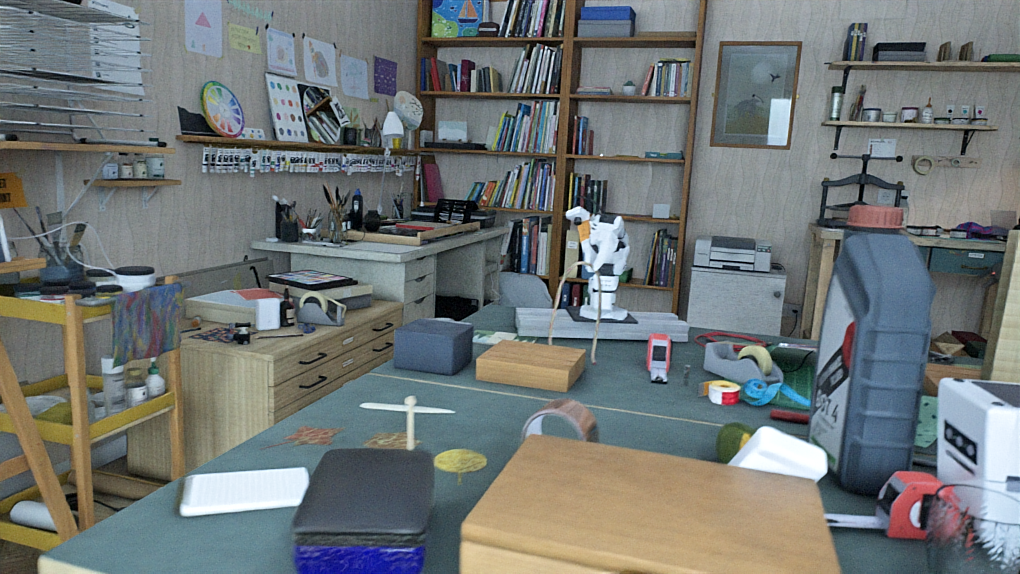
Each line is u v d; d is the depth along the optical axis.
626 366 1.423
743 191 4.498
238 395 2.315
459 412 1.120
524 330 1.605
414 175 4.824
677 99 4.255
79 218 2.380
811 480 0.761
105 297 1.850
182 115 2.770
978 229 3.993
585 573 0.607
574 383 1.297
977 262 3.636
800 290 4.490
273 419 2.292
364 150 4.136
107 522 0.747
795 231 4.445
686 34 4.215
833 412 0.935
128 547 0.703
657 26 4.494
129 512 0.769
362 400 1.152
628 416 1.140
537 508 0.669
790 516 0.678
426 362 1.311
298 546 0.642
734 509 0.687
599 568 0.605
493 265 4.367
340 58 3.830
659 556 0.597
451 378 1.290
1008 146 4.044
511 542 0.623
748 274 4.134
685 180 4.311
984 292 4.193
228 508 0.777
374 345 2.924
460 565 0.644
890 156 4.220
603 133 4.697
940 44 4.063
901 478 0.802
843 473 0.903
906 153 4.199
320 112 3.619
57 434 1.807
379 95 4.289
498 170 4.947
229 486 0.818
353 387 1.214
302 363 2.397
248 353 2.273
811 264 4.365
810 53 4.265
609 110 4.662
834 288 0.953
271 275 2.875
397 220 4.001
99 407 1.994
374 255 3.046
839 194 4.339
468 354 1.375
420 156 4.640
